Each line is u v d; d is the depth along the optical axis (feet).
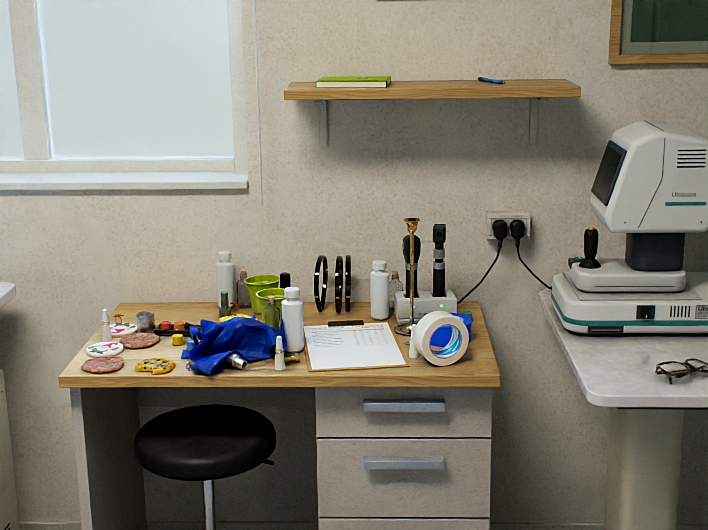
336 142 8.793
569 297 7.760
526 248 8.990
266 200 8.943
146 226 9.036
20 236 9.093
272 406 9.275
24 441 9.612
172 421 8.102
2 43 9.160
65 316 9.277
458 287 9.100
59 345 9.352
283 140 8.801
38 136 9.292
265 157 8.845
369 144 8.789
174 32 9.091
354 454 7.712
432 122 8.725
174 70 9.177
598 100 8.638
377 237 9.002
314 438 9.522
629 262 7.925
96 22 9.088
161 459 7.523
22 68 9.137
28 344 9.358
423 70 8.613
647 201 7.523
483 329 8.333
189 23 9.066
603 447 9.461
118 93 9.246
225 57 9.134
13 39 9.073
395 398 7.584
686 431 9.396
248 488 9.675
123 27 9.092
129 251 9.100
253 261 9.092
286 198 8.934
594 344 7.572
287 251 9.059
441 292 8.538
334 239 9.018
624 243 8.953
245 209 8.970
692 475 9.508
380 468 7.646
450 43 8.549
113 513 8.518
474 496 7.774
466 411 7.595
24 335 9.336
